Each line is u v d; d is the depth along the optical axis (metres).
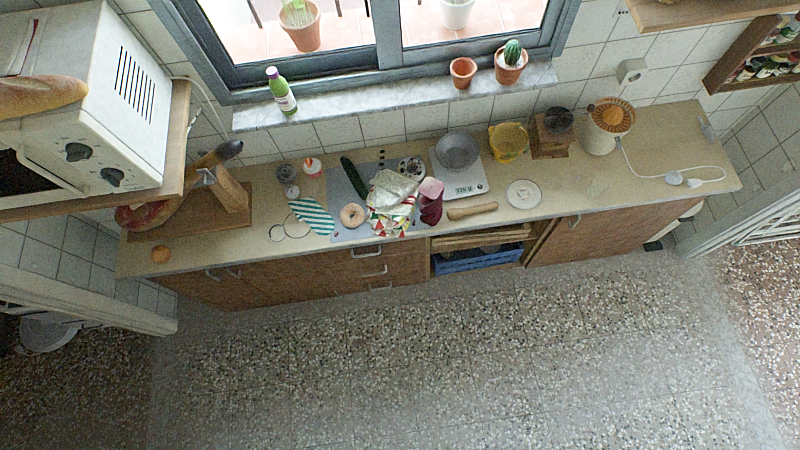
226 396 2.052
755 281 2.111
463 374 2.026
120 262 1.395
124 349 2.170
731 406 1.906
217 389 2.067
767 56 1.349
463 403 1.977
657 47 1.243
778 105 1.522
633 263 2.183
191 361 2.126
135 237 1.395
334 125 1.375
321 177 1.473
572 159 1.441
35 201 0.938
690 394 1.934
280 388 2.051
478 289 2.179
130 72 0.896
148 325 1.978
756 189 1.668
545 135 1.368
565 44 1.182
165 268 1.377
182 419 2.024
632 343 2.034
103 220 1.745
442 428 1.942
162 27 0.964
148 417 2.036
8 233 1.349
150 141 0.932
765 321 2.036
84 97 0.750
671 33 1.198
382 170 1.431
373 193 1.380
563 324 2.087
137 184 0.930
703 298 2.093
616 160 1.430
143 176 0.905
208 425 2.006
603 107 1.363
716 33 1.222
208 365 2.114
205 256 1.385
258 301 1.991
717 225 1.886
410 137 1.495
